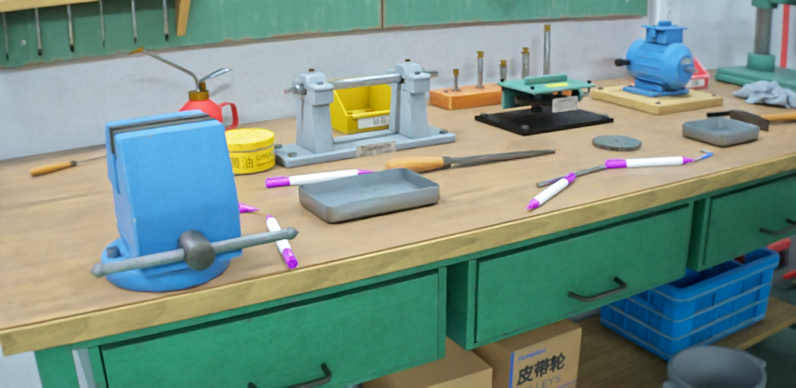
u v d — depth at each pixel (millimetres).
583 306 1068
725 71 1851
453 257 933
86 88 1296
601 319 1976
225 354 813
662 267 1137
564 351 1630
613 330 1959
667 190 1055
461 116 1474
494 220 925
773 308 2026
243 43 1418
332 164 1169
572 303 1055
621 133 1336
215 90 1416
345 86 1202
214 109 1261
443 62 1641
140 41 1291
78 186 1085
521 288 998
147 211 658
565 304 1048
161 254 646
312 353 866
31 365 1369
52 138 1288
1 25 1165
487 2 1617
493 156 1163
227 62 1413
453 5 1578
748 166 1145
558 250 1013
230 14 1358
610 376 1746
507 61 1723
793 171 1274
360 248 848
